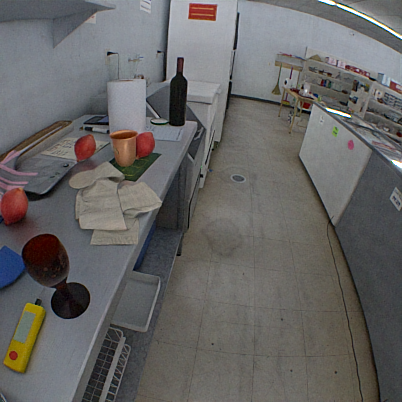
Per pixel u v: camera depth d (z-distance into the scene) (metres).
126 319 0.887
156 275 1.098
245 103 5.769
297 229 1.846
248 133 3.690
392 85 3.538
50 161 0.621
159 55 2.220
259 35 5.119
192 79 2.374
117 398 0.613
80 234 0.424
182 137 0.867
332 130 2.021
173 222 1.535
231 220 1.880
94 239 0.416
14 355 0.200
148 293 1.007
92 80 1.185
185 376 0.912
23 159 0.631
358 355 0.952
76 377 0.217
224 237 1.716
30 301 0.290
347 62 4.922
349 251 1.499
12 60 0.579
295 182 2.497
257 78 5.890
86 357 0.244
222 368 0.955
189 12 1.904
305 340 1.072
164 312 1.194
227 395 0.840
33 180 0.533
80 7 0.596
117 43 1.321
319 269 1.502
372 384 0.783
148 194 0.533
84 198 0.511
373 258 1.188
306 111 5.828
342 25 4.329
